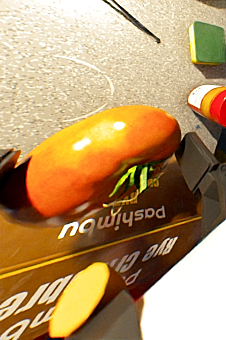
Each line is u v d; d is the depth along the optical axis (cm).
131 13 16.3
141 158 6.2
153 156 6.9
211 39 20.4
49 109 13.3
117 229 8.4
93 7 14.2
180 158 9.1
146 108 7.8
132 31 16.6
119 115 6.4
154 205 11.0
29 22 11.9
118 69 16.2
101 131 5.5
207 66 23.9
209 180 6.9
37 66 12.5
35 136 13.0
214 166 7.2
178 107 21.6
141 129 6.2
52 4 12.6
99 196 5.2
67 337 11.0
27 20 11.8
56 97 13.5
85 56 14.3
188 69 21.8
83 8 13.8
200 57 19.7
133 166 6.5
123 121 6.1
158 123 7.1
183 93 21.8
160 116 7.6
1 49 11.2
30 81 12.4
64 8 13.0
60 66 13.4
